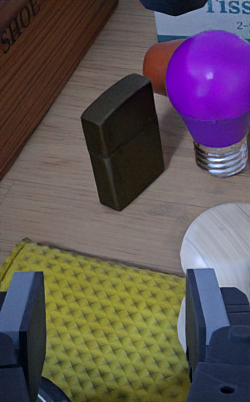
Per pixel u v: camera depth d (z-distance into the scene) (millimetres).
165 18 483
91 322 343
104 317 344
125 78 385
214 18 475
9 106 425
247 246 260
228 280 257
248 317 188
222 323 175
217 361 157
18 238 398
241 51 363
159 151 411
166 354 329
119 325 341
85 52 504
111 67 494
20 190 422
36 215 408
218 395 135
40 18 444
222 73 358
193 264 263
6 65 416
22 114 439
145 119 391
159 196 410
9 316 178
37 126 459
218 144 387
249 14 469
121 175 391
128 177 396
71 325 342
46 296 354
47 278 359
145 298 348
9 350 160
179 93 367
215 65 358
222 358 158
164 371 323
